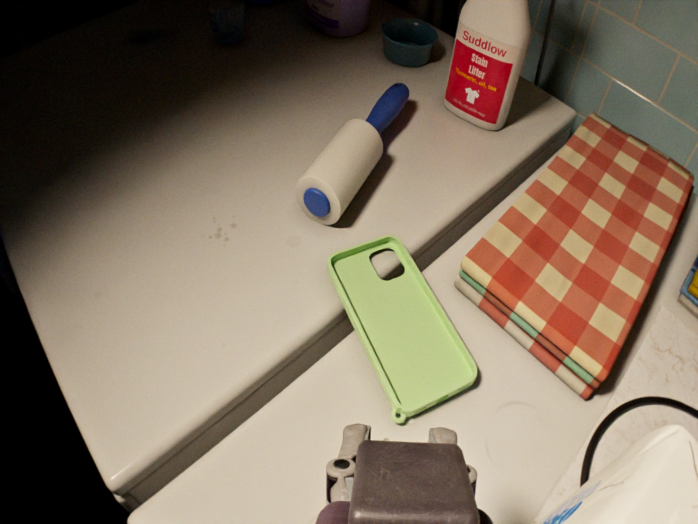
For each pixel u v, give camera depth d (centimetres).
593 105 69.2
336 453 33.8
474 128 59.2
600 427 34.6
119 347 37.9
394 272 45.7
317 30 73.3
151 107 58.7
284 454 33.5
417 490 11.3
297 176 51.7
